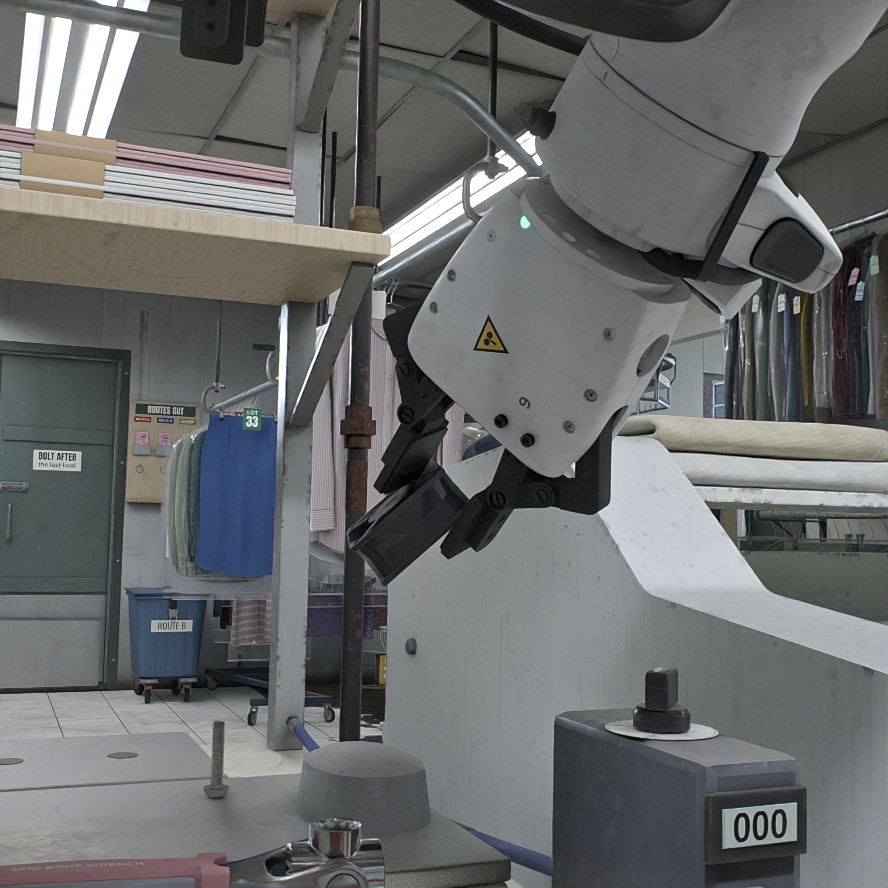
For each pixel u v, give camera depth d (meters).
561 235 0.436
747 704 0.631
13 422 7.229
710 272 0.418
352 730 1.105
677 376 9.131
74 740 0.853
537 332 0.465
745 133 0.395
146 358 7.505
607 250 0.446
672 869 0.453
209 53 0.567
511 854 0.663
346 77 4.135
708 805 0.432
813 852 0.576
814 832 0.576
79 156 0.841
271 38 1.804
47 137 0.832
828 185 4.793
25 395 7.268
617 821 0.493
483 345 0.483
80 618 7.308
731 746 0.471
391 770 0.629
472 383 0.494
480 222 0.475
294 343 1.109
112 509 7.405
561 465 0.482
